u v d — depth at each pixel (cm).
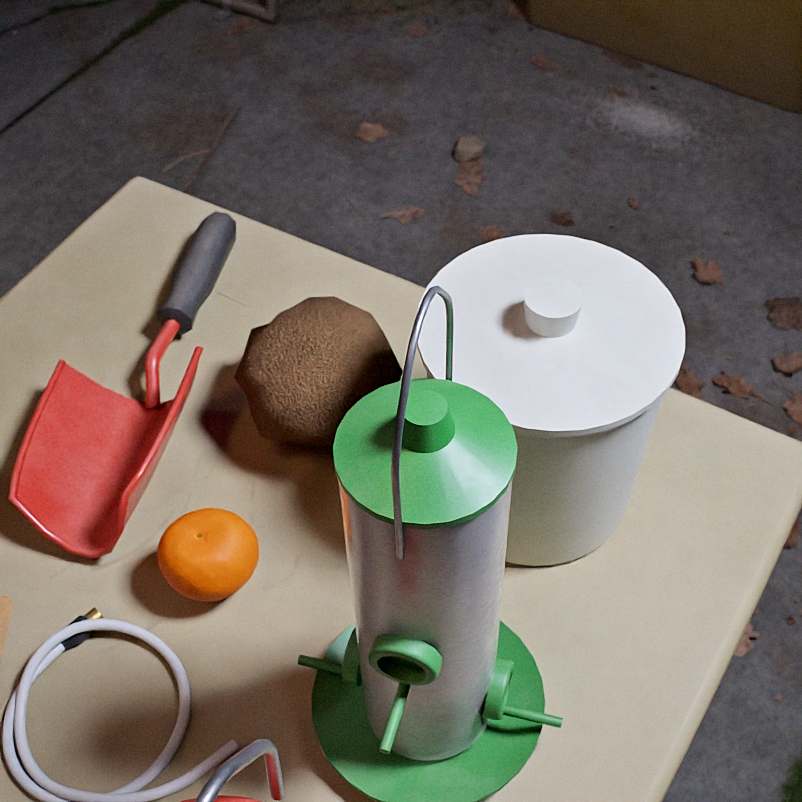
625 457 65.4
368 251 195.6
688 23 215.2
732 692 143.6
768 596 152.1
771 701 142.6
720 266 191.1
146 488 77.8
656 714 66.6
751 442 78.7
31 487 74.5
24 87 229.8
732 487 76.4
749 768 137.2
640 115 217.2
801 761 137.4
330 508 76.4
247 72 229.5
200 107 222.7
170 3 247.3
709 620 70.3
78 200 206.6
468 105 220.3
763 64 212.4
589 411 60.8
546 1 230.1
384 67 229.0
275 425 74.1
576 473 64.3
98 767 65.5
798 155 209.0
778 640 147.9
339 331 74.6
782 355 178.5
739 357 178.5
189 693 67.8
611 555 73.5
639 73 225.8
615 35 226.9
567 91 222.4
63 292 89.8
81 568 74.0
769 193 202.4
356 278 89.7
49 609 72.2
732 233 196.1
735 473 77.1
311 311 76.5
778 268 190.5
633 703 67.1
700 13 212.1
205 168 210.8
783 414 171.2
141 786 64.3
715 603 71.0
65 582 73.4
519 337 64.0
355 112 219.9
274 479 78.0
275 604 72.0
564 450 62.3
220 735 66.6
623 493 69.7
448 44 233.5
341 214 201.6
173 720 67.3
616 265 67.5
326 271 90.3
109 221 94.9
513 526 69.3
